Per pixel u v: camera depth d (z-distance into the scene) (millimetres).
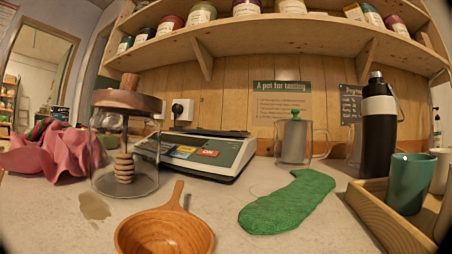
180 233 71
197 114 565
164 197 144
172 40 437
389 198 59
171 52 524
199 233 67
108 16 1233
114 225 73
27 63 1361
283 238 81
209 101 552
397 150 172
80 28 1183
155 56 553
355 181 116
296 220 94
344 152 365
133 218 60
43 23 571
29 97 1656
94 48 1219
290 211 111
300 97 439
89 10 1204
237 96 517
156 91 657
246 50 488
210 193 171
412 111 235
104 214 80
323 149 395
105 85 1440
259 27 348
